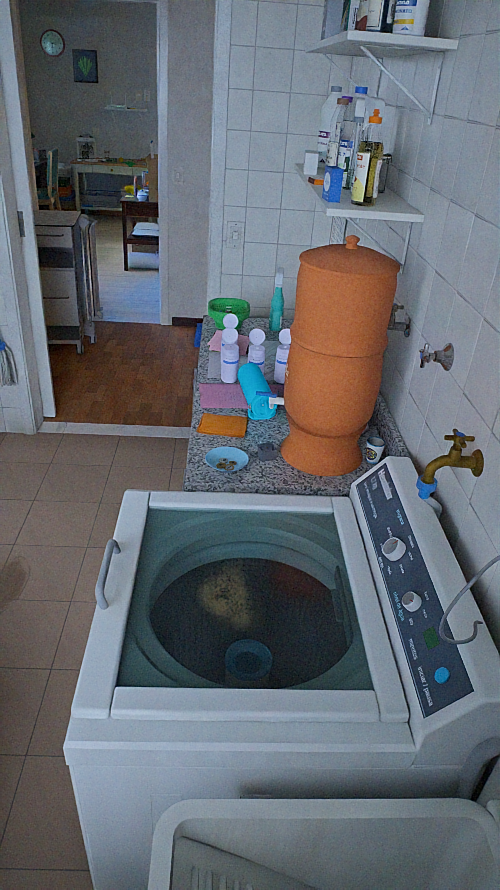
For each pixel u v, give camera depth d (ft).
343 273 4.038
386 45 4.286
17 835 5.054
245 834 2.667
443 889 2.881
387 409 5.470
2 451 10.038
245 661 4.162
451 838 2.745
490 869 2.534
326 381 4.455
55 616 7.139
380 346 4.426
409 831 2.704
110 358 13.455
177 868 2.503
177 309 15.213
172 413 11.506
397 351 5.304
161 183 13.583
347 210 4.641
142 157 24.939
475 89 3.776
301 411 4.685
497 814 2.673
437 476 4.229
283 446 5.167
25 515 8.679
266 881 2.742
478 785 3.358
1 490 9.137
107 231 23.592
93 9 22.134
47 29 22.419
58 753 5.709
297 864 2.794
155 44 22.809
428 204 4.616
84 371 12.812
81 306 13.373
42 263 12.604
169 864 2.431
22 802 5.292
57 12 22.141
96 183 25.420
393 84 5.708
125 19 22.341
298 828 2.660
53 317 12.917
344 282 4.077
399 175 5.421
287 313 9.546
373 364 4.482
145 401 11.846
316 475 4.928
